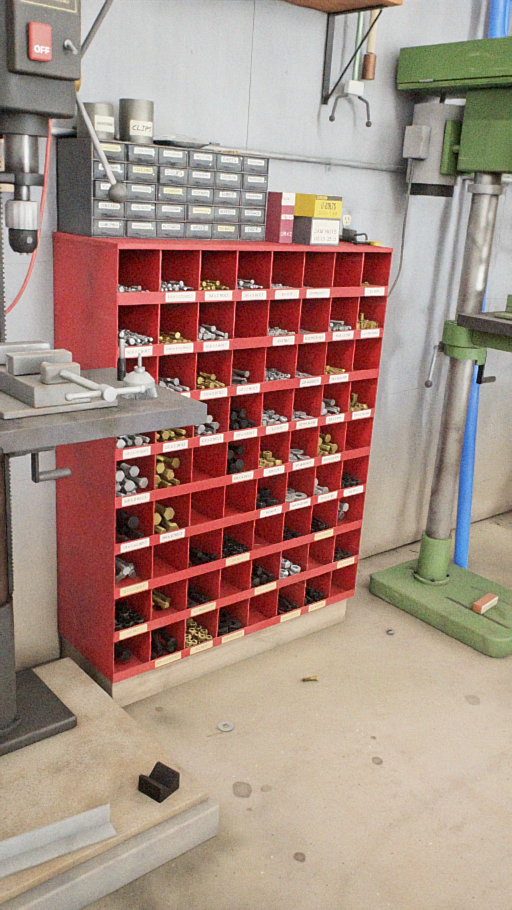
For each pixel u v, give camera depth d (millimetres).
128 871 1561
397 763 1962
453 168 2451
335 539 2594
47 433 1254
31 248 1331
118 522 2028
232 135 2170
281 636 2428
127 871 1559
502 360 3274
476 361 2578
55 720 1833
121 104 1852
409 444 3035
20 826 1569
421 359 2942
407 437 3016
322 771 1917
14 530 2080
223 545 2230
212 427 2053
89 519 1996
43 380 1291
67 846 1522
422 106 2446
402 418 2966
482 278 2458
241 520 2160
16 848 1489
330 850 1687
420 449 3088
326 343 2188
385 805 1823
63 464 2062
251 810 1780
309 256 2188
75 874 1493
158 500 2148
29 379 1317
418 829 1760
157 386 1540
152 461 1936
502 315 2320
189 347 1897
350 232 2432
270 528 2320
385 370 2832
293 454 2300
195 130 2094
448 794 1871
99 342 1827
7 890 1427
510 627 2505
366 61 2334
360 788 1871
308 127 2324
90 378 1566
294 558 2426
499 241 3044
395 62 2467
